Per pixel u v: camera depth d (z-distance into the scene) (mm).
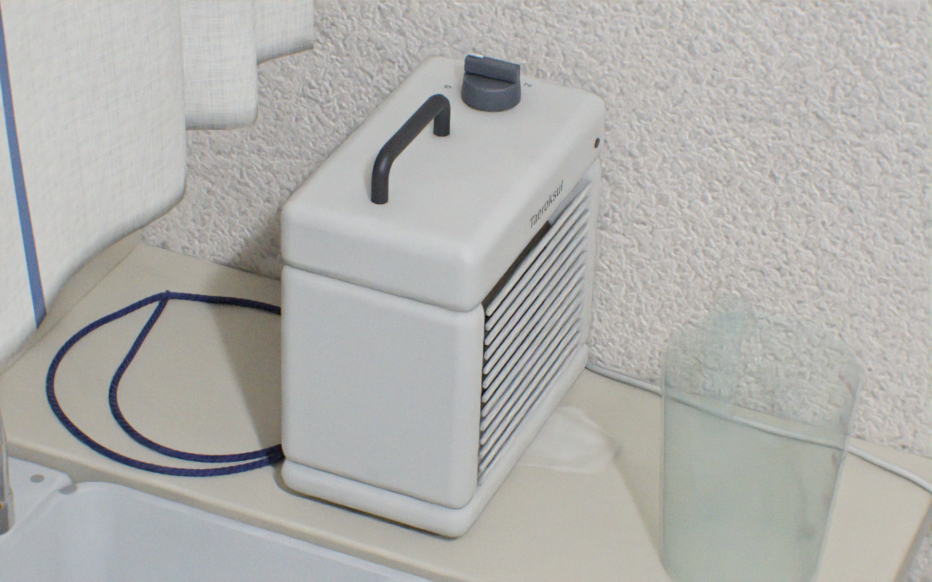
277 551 1648
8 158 1015
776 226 1706
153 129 1099
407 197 1564
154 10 1070
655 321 1783
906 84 1617
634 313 1786
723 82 1669
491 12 1714
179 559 1685
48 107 1048
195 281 1889
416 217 1545
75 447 1718
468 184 1579
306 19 1245
